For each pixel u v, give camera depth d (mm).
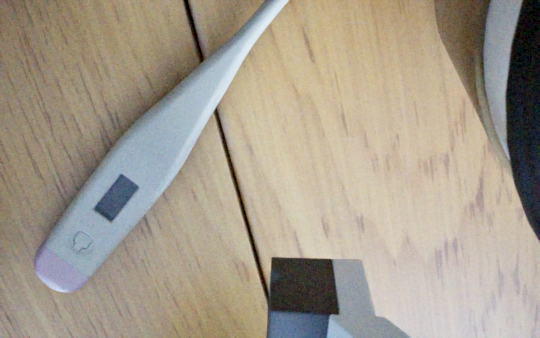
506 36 63
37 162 169
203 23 150
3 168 171
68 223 165
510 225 168
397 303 181
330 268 88
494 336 184
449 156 161
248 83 156
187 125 152
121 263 181
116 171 158
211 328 189
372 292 180
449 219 168
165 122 152
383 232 171
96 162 168
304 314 77
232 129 161
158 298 186
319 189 167
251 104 158
